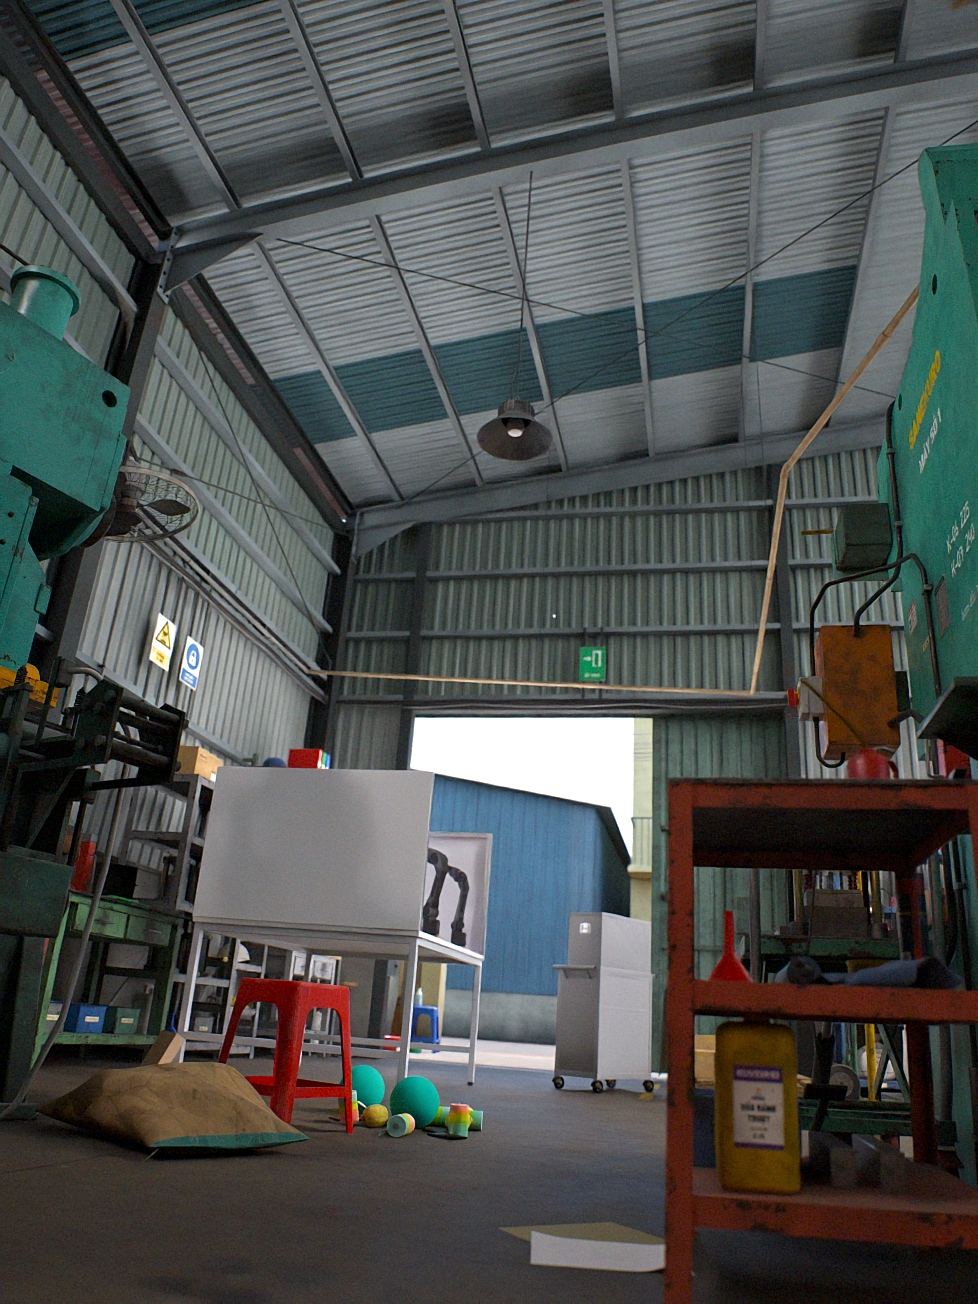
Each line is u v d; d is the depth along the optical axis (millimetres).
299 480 8780
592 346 7899
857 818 1755
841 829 1854
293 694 8654
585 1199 2135
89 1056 5140
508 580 9368
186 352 6902
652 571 9017
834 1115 2464
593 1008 5798
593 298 7371
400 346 7725
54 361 3169
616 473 9352
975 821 1460
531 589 9279
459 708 8830
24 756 2620
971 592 2274
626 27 5340
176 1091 2374
